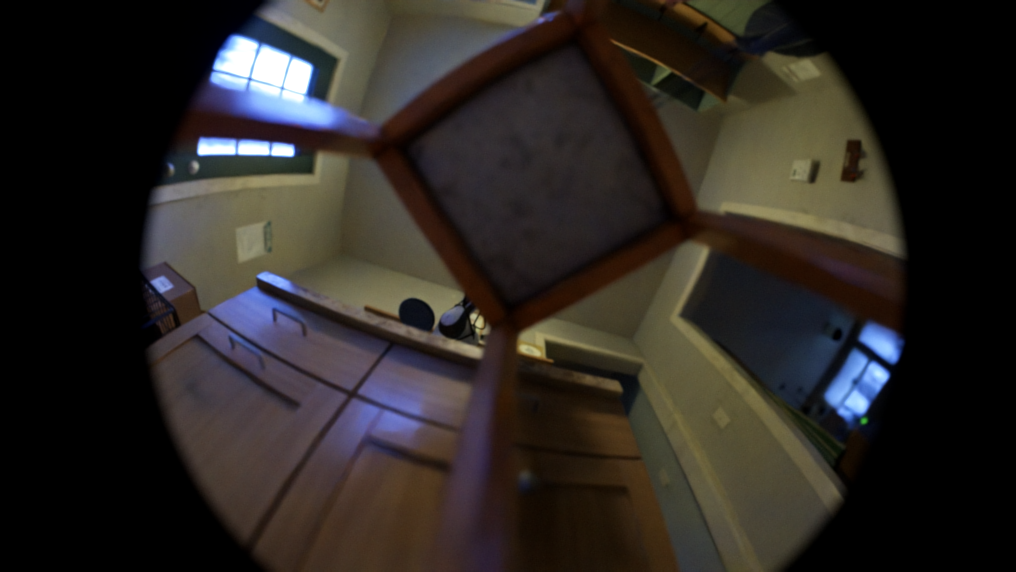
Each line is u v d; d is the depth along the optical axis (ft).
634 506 0.982
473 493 0.474
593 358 6.224
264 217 3.591
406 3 3.732
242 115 0.295
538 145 1.095
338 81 3.952
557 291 1.241
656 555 0.724
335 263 6.107
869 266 0.267
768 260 0.612
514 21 4.291
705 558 2.285
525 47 0.825
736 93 3.808
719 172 5.141
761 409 2.807
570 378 1.783
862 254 0.297
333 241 6.263
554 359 7.932
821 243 0.423
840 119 1.755
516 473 1.058
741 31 2.080
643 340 7.017
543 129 1.066
